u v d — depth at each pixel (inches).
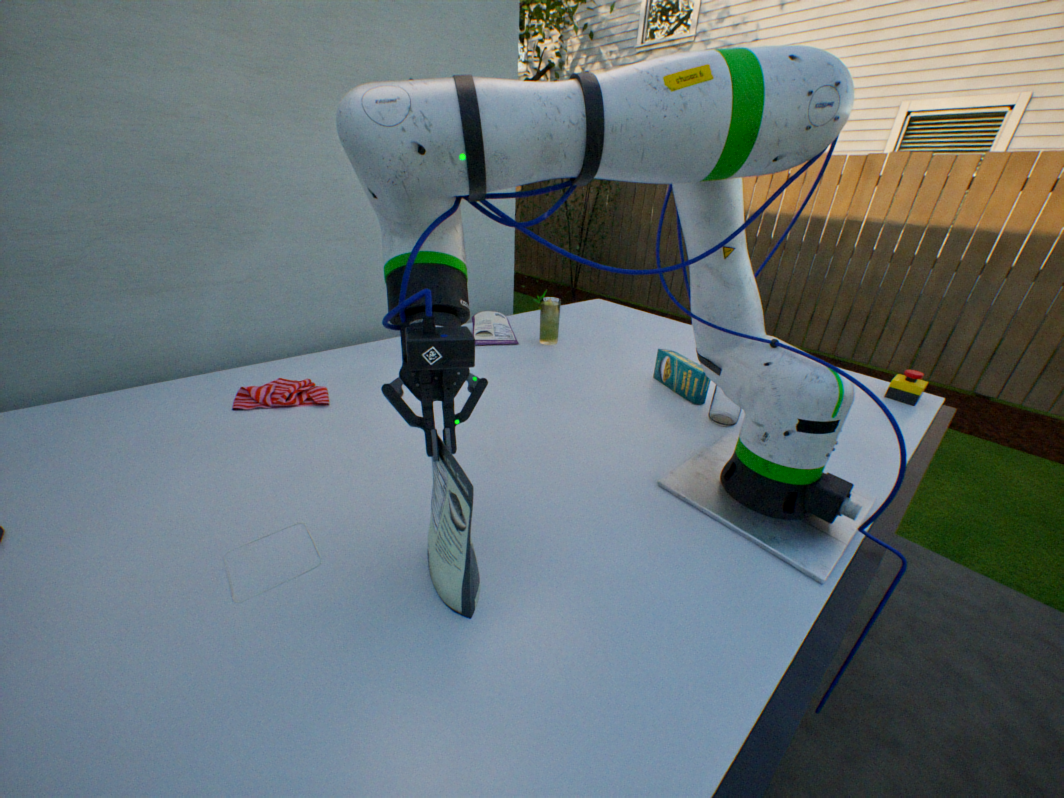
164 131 37.00
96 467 29.03
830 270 156.78
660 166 17.46
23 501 25.85
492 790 14.64
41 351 36.63
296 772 14.82
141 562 22.31
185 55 36.26
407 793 14.46
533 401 40.92
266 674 17.65
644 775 15.22
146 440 32.14
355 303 53.56
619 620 20.62
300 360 47.10
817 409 23.97
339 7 42.15
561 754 15.66
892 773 42.46
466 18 50.60
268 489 27.87
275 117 41.78
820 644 20.13
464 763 15.28
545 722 16.57
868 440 37.29
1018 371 128.61
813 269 160.67
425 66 49.39
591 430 36.57
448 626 19.93
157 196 38.12
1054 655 54.57
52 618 19.36
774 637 20.21
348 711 16.58
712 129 16.44
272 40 39.66
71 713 16.08
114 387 40.71
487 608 20.87
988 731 46.28
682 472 31.06
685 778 15.19
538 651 19.07
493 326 57.08
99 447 31.07
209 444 32.06
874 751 44.09
